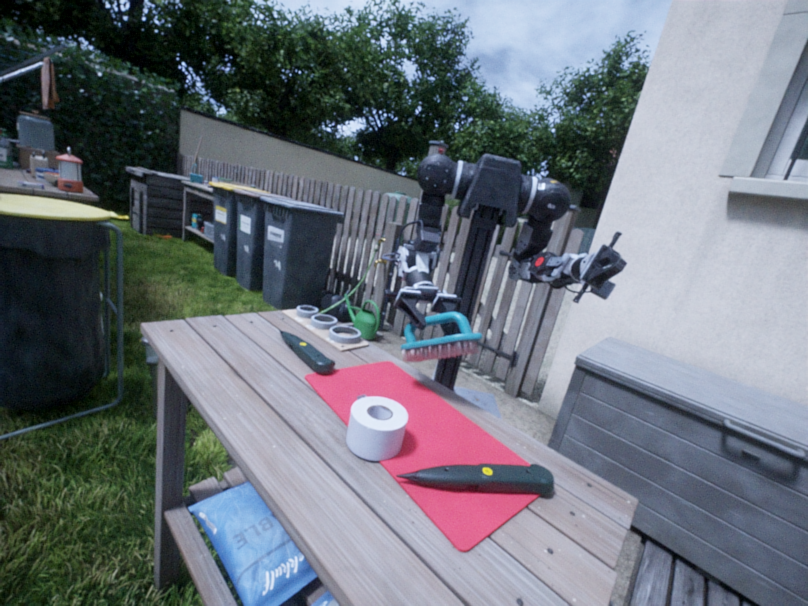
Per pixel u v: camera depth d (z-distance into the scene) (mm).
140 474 1219
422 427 588
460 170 907
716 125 1644
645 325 1875
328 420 562
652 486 1370
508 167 886
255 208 3101
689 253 1738
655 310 1842
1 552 914
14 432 1278
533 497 485
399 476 455
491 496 471
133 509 1090
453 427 607
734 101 1600
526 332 2299
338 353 803
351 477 458
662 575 1265
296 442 500
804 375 1512
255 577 683
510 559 392
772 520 1157
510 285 2352
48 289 1245
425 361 2654
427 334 2839
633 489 1413
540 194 905
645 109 1816
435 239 734
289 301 3001
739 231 1616
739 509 1208
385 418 535
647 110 1811
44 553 950
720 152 1641
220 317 861
